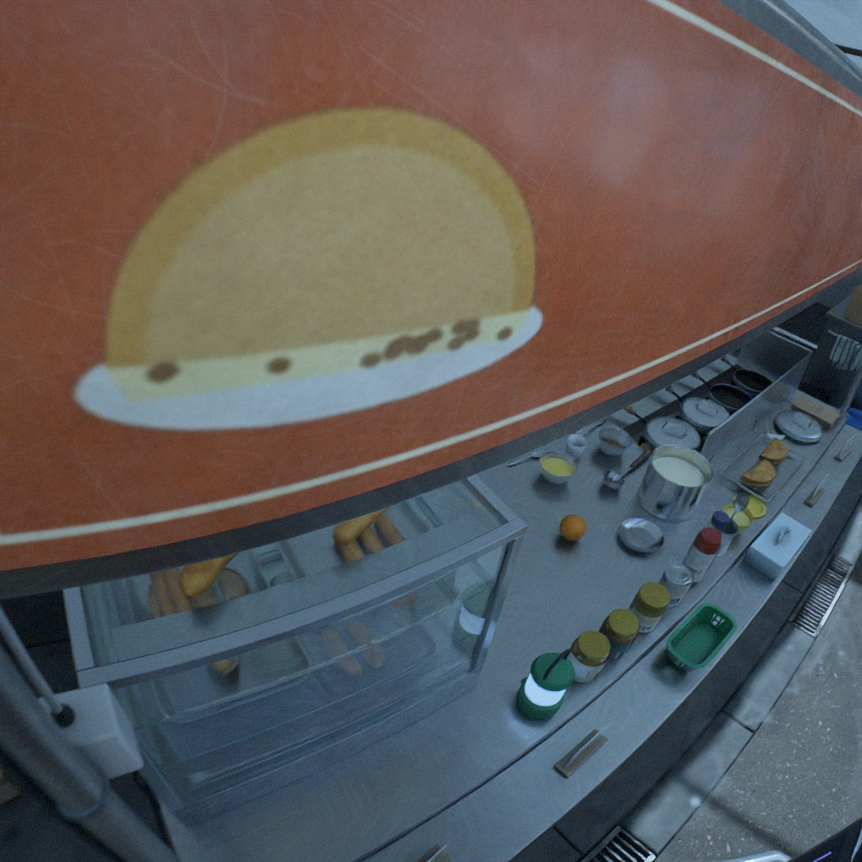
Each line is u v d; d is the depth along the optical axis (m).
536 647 0.853
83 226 0.107
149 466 0.129
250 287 0.147
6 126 0.087
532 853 0.718
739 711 1.271
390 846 0.392
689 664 0.835
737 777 1.000
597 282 0.279
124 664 0.265
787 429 1.872
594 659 0.766
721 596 1.097
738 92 0.334
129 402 0.122
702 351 0.420
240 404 0.151
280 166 0.146
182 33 0.116
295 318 0.161
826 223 0.592
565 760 0.612
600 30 0.227
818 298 0.686
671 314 0.355
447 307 0.209
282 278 0.154
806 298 0.630
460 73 0.183
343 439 0.186
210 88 0.125
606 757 0.633
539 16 0.201
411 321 0.197
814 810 0.851
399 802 0.459
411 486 0.222
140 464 0.127
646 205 0.292
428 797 0.481
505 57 0.195
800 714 1.245
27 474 0.097
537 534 1.192
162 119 0.117
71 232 0.104
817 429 1.888
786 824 0.814
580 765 0.605
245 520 0.159
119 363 0.119
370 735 0.539
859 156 0.629
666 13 0.257
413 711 0.602
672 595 1.005
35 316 0.099
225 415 0.148
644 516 1.333
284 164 0.146
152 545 0.131
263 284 0.150
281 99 0.141
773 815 0.850
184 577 0.375
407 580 0.505
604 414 0.333
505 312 0.234
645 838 0.789
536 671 0.688
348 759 0.510
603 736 0.674
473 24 0.181
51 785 0.101
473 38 0.183
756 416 1.846
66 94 0.097
